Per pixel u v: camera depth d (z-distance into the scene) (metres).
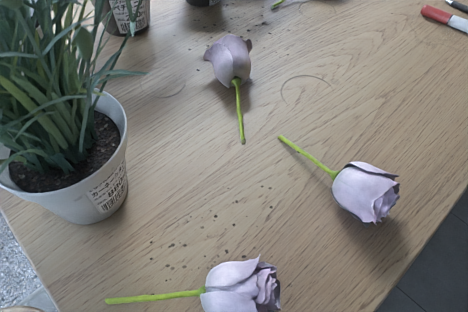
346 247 0.338
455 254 1.210
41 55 0.184
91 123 0.293
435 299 1.118
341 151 0.408
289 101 0.456
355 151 0.408
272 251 0.335
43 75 0.255
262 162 0.397
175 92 0.463
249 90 0.468
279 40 0.534
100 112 0.329
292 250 0.336
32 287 1.122
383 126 0.432
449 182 0.384
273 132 0.424
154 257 0.330
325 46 0.527
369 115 0.443
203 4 0.581
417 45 0.534
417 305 1.106
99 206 0.319
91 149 0.305
